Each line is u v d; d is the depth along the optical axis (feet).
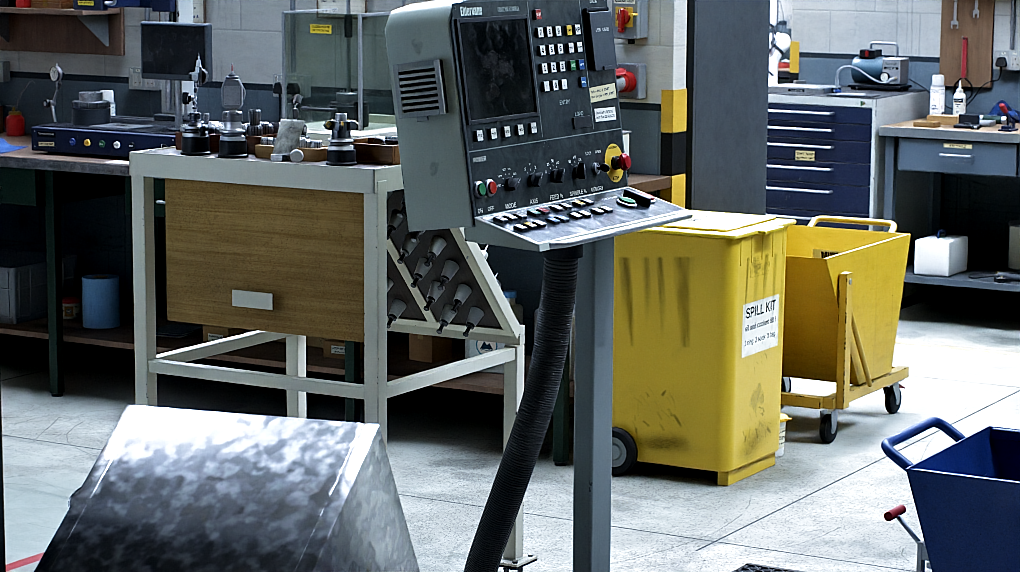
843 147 35.642
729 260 25.027
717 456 25.380
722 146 28.955
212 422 15.005
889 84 37.037
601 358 18.738
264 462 14.647
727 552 22.854
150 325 19.880
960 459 17.542
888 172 35.404
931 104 36.299
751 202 29.792
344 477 14.428
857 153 35.542
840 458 26.819
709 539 23.324
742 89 29.301
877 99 35.324
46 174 29.554
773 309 25.953
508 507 18.158
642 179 27.445
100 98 30.029
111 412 29.041
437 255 19.793
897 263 28.701
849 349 27.336
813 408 27.378
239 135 19.312
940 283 35.217
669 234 25.291
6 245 33.104
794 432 28.146
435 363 28.337
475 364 19.997
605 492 18.981
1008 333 34.870
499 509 18.170
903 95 36.184
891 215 35.467
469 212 16.883
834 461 26.670
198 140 19.473
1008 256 36.916
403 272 20.423
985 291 37.175
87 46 31.828
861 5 37.602
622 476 25.904
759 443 25.968
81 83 32.062
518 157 17.424
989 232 37.021
